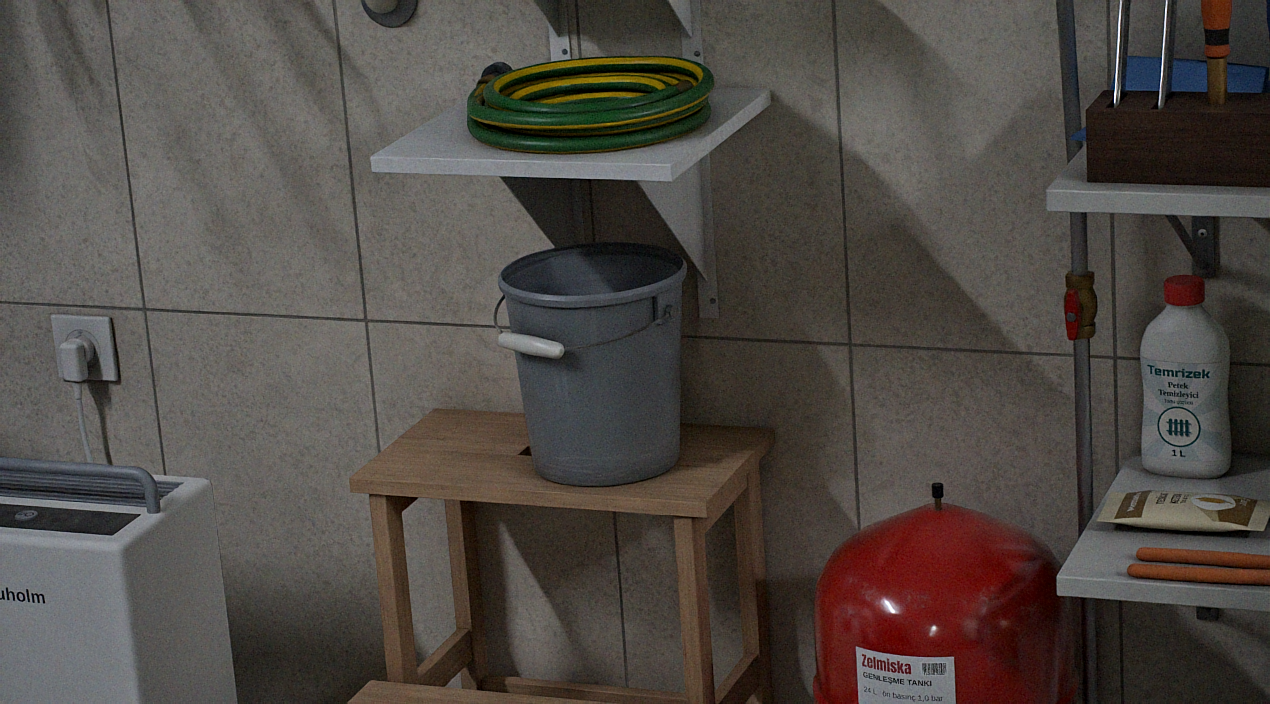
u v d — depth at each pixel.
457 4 3.535
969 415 3.470
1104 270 3.360
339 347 3.736
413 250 3.657
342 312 3.719
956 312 3.437
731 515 3.618
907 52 3.361
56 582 3.434
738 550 3.570
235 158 3.704
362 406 3.751
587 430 3.379
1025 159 3.352
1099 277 3.364
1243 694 3.459
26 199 3.829
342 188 3.665
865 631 3.232
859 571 3.265
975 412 3.467
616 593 3.707
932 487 3.288
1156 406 3.293
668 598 3.684
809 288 3.491
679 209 3.430
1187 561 3.077
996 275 3.406
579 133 3.206
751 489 3.544
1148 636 3.478
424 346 3.694
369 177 3.647
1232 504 3.158
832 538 3.581
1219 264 3.311
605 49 3.487
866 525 3.560
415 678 3.586
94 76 3.738
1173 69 3.179
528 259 3.483
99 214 3.798
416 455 3.545
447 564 3.779
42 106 3.778
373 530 3.506
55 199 3.814
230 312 3.776
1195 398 3.270
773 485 3.586
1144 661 3.490
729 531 3.626
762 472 3.586
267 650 3.916
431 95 3.584
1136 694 3.506
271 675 3.926
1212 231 3.296
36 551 3.430
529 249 3.602
